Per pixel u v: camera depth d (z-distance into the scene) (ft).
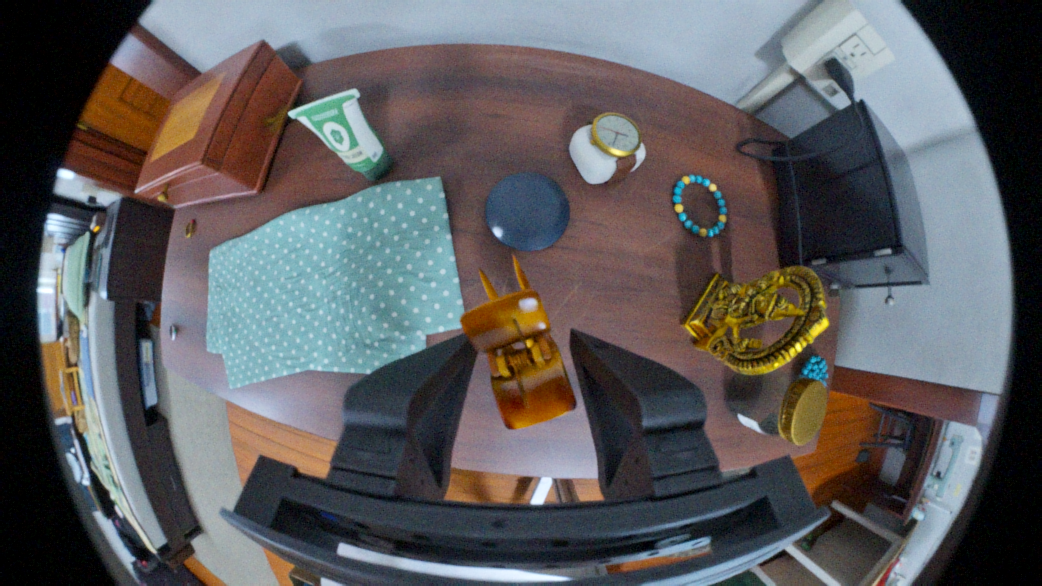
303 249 0.746
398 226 0.759
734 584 2.871
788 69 0.516
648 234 0.804
